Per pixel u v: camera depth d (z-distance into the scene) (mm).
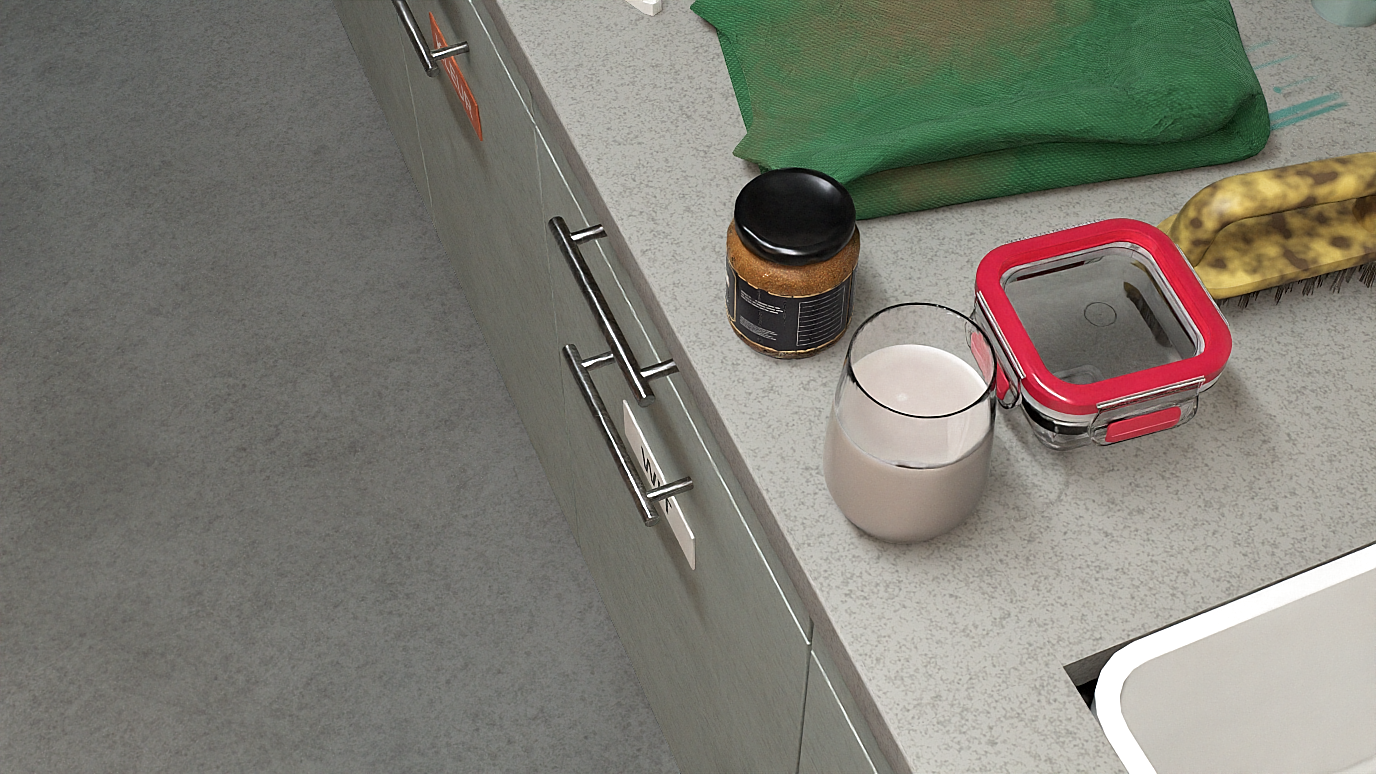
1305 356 976
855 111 1079
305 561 1952
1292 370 970
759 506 937
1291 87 1110
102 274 2219
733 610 1222
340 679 1861
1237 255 975
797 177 940
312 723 1830
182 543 1969
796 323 944
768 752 1265
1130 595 882
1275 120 1092
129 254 2240
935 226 1039
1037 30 1115
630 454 1398
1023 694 849
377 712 1837
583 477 1659
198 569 1947
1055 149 1039
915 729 838
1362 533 904
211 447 2051
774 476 930
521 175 1456
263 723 1830
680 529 1293
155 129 2380
